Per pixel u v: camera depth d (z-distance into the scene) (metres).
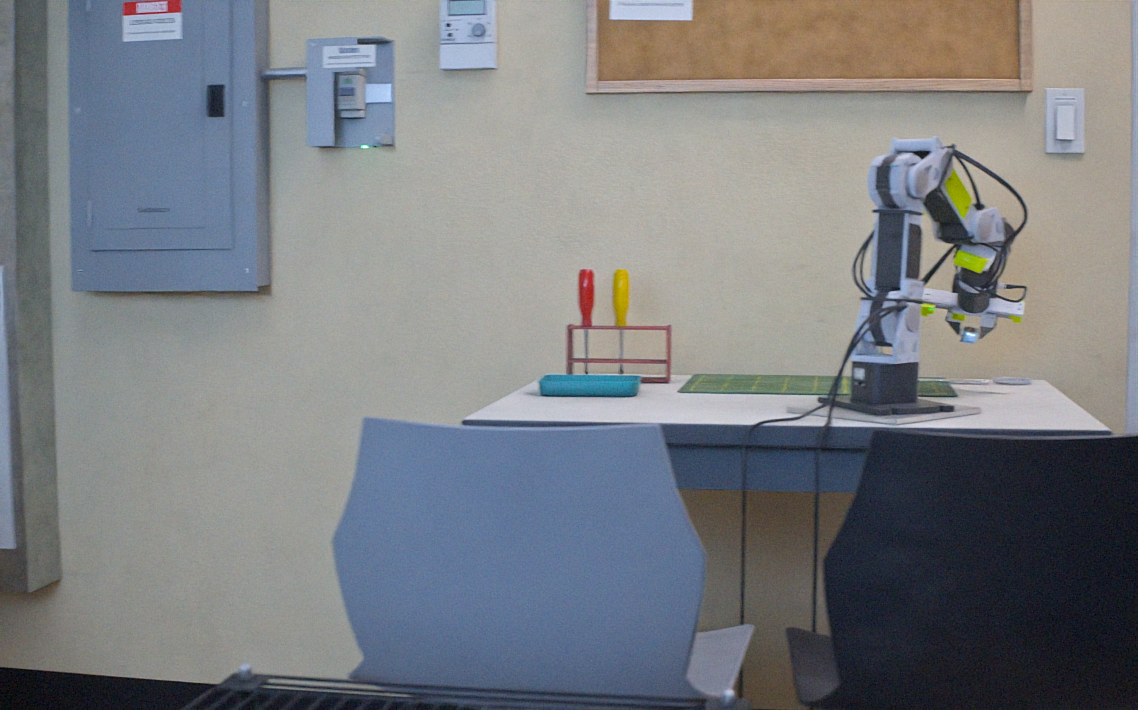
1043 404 2.352
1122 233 2.702
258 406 3.019
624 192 2.855
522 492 1.671
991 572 1.600
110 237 2.934
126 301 3.049
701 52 2.792
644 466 1.656
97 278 2.951
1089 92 2.690
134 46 2.889
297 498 3.022
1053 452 1.560
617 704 1.409
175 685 3.104
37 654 3.159
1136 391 2.723
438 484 1.694
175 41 2.873
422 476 1.698
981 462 1.574
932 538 1.606
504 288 2.911
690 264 2.845
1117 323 2.718
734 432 2.147
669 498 1.665
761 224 2.816
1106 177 2.698
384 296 2.953
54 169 3.052
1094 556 1.587
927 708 1.666
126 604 3.111
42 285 3.041
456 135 2.900
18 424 2.964
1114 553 1.587
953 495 1.590
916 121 2.749
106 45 2.899
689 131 2.823
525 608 1.701
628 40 2.813
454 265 2.924
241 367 3.018
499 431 1.656
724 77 2.789
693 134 2.823
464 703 1.410
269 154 2.967
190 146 2.886
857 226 2.786
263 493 3.034
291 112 2.953
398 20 2.900
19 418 2.963
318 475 3.010
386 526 1.730
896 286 2.234
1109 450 1.559
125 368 3.063
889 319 2.210
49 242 3.066
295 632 3.050
